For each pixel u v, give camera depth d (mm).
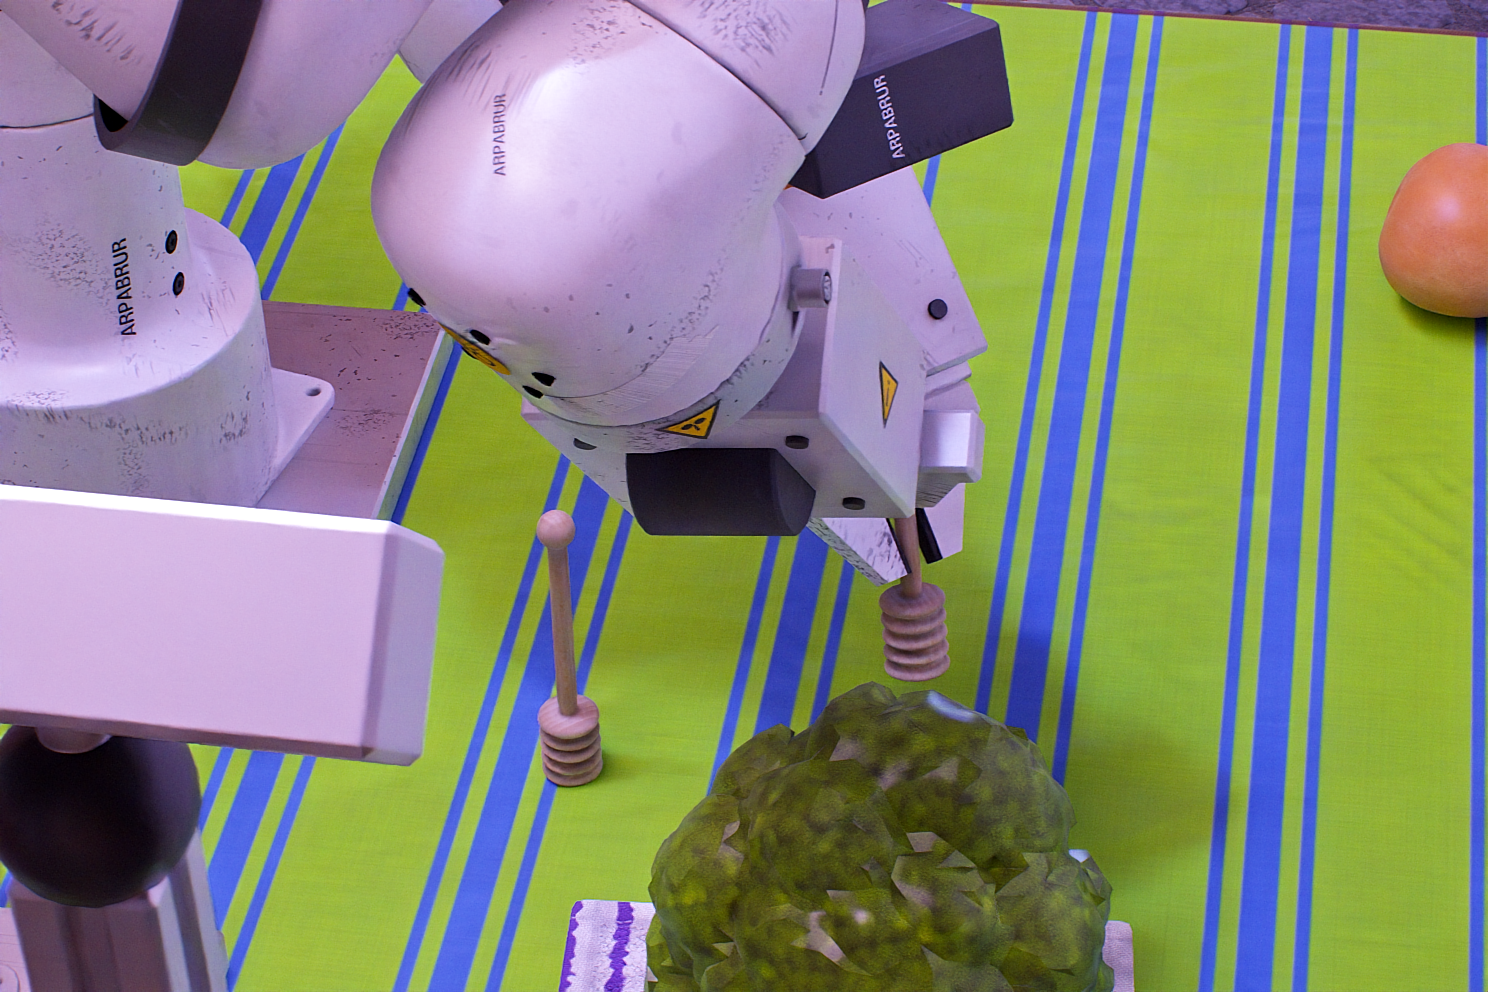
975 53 989
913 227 1079
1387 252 1349
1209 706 1212
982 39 988
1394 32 1529
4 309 1212
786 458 904
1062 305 1387
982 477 1308
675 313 799
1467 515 1284
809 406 870
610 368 800
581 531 1291
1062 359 1361
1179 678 1223
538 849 1169
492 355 804
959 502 1090
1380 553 1270
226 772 1201
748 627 1249
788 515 907
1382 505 1290
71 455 1219
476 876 1160
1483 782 1180
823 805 988
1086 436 1325
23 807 442
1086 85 1504
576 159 771
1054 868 1002
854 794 991
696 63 782
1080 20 1542
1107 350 1364
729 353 829
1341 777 1184
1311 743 1197
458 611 1260
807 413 870
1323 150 1462
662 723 1213
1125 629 1243
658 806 1183
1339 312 1378
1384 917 1135
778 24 788
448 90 787
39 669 420
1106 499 1297
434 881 1159
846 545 1076
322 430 1311
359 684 414
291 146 771
